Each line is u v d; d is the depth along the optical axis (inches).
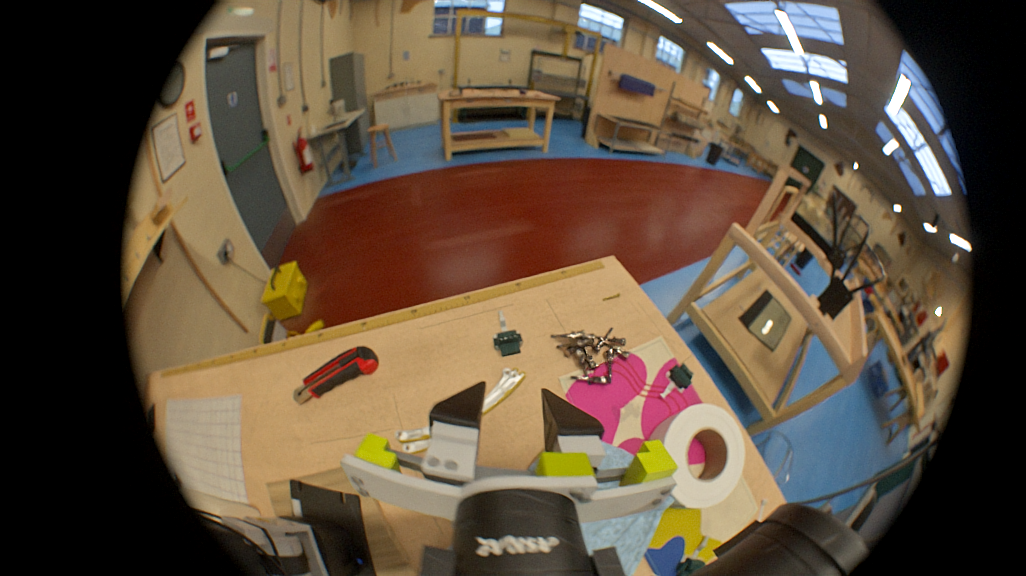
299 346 11.11
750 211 142.11
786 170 26.93
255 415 6.34
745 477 8.98
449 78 160.96
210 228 16.93
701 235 96.86
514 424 11.57
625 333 16.68
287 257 54.49
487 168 110.35
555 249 74.38
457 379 12.82
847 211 172.79
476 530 2.01
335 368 10.71
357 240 65.34
